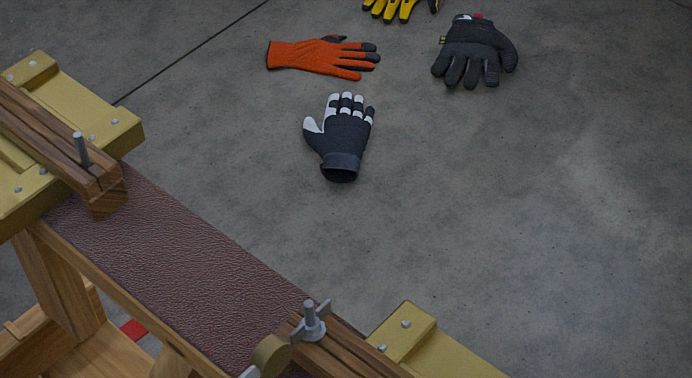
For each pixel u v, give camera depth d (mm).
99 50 2085
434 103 1931
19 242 1145
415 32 2090
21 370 1278
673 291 1594
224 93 1972
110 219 849
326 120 1863
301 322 694
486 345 1535
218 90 1979
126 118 895
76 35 2125
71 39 2115
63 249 854
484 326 1560
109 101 1968
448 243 1682
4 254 1695
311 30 2106
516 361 1512
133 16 2165
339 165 1761
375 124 1895
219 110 1937
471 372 711
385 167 1813
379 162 1823
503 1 2158
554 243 1674
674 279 1611
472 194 1759
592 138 1849
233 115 1926
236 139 1878
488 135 1864
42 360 1303
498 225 1707
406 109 1922
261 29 2115
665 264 1634
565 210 1725
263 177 1805
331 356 688
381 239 1693
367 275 1640
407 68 2008
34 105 884
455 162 1817
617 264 1637
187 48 2078
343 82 1984
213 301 784
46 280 1162
